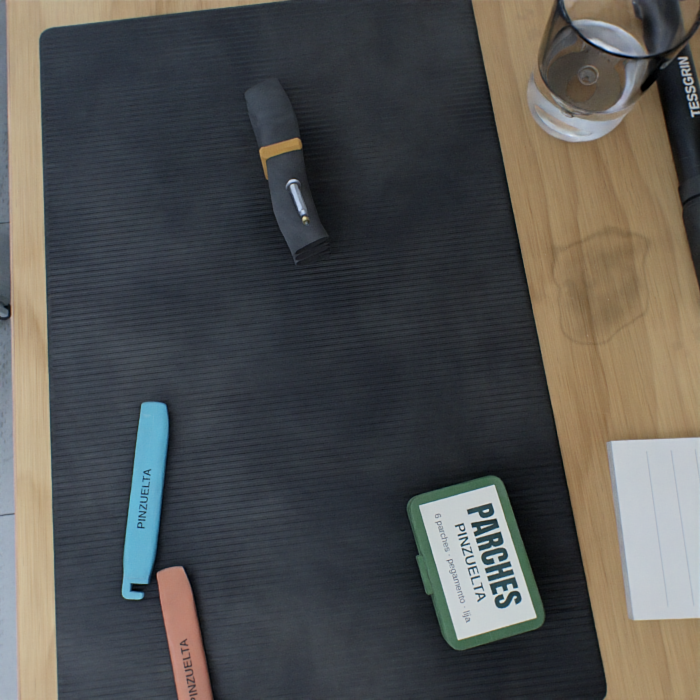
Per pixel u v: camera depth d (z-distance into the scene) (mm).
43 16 505
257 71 489
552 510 417
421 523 393
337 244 458
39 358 445
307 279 453
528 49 494
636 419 432
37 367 444
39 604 411
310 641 401
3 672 1242
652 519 410
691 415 432
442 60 489
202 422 432
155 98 485
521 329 443
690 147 447
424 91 483
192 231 461
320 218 462
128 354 442
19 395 440
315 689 395
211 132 478
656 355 441
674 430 430
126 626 404
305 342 443
